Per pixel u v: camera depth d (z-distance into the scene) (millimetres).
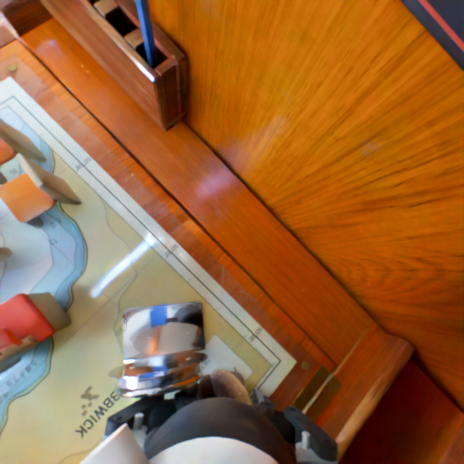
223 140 254
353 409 256
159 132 277
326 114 141
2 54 257
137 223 260
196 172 279
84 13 187
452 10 76
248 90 173
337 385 278
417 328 242
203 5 148
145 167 271
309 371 274
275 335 273
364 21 97
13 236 238
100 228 253
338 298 292
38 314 185
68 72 267
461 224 129
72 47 271
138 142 271
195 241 269
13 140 204
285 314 279
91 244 250
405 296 216
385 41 97
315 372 276
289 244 289
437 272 167
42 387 227
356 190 167
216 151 286
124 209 260
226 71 176
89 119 265
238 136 227
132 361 243
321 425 270
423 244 158
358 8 95
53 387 229
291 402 267
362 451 274
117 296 248
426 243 155
